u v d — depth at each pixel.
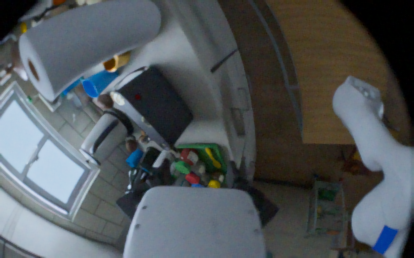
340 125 0.217
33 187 0.314
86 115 0.465
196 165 0.509
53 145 0.405
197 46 0.184
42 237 0.214
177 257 0.060
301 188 1.469
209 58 0.266
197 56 0.192
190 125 0.384
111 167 0.634
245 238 0.070
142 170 0.559
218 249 0.064
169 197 0.104
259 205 0.120
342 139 0.242
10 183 0.164
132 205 0.115
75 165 0.530
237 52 0.527
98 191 0.579
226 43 0.373
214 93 0.263
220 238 0.070
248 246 0.065
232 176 0.150
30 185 0.298
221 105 0.302
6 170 0.151
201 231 0.075
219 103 0.291
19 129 0.200
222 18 0.334
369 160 0.078
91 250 0.421
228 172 0.171
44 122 0.302
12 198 0.166
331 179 1.061
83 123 0.462
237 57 0.520
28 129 0.247
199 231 0.075
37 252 0.141
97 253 0.434
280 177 1.623
